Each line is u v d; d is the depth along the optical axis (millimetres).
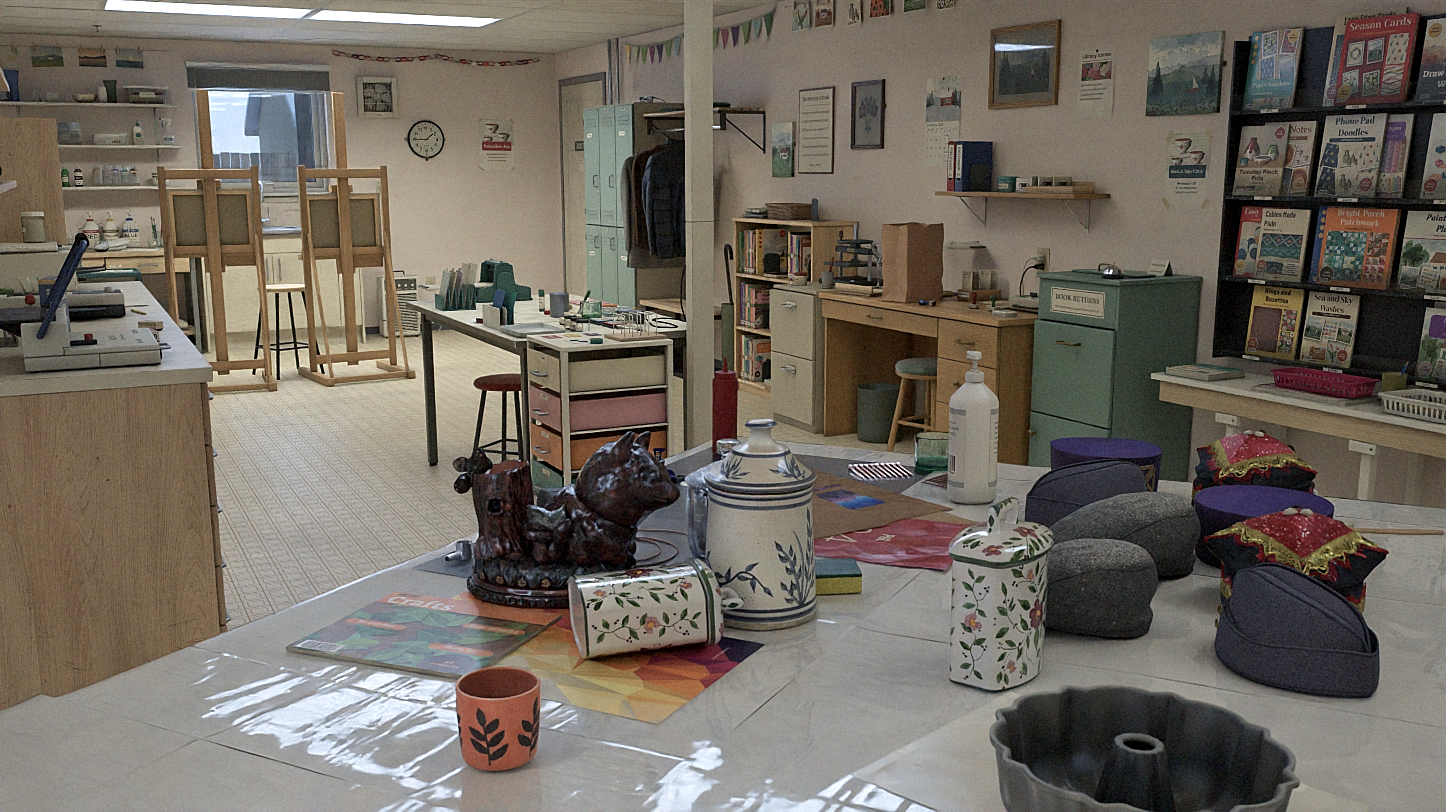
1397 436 3983
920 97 6547
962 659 1538
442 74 10713
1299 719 1448
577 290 11118
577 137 10795
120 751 1381
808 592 1756
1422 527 2214
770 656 1642
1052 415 5245
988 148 6049
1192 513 1947
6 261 4741
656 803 1260
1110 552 1701
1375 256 4297
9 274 4753
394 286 8524
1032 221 5880
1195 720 1246
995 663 1515
